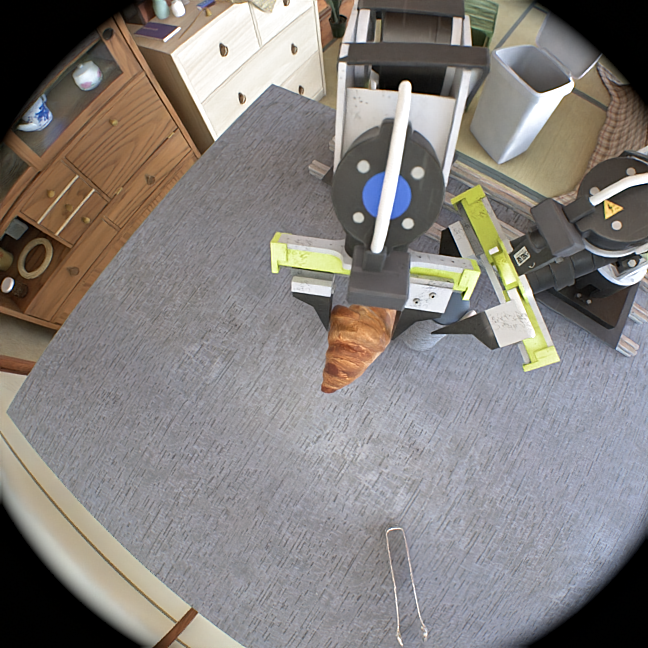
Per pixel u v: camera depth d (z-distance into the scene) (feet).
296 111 2.219
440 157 0.632
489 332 0.996
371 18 0.630
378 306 0.654
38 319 3.360
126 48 2.581
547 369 1.675
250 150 2.152
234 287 1.901
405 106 0.487
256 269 1.922
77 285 3.628
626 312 1.636
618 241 0.647
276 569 1.509
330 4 5.233
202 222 2.029
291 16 3.879
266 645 1.408
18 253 3.370
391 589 1.455
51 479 2.136
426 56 0.509
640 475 1.492
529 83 4.384
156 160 3.659
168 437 1.705
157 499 1.624
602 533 1.438
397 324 1.082
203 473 1.648
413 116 0.593
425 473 1.587
